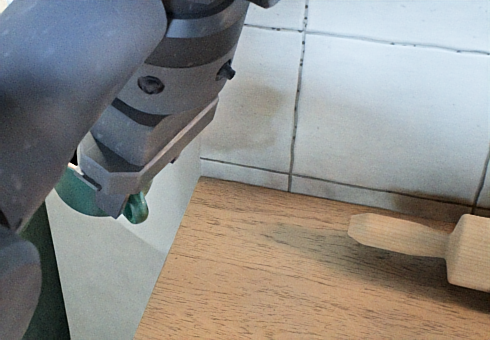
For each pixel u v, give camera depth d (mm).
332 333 628
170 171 803
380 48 617
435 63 608
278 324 640
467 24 579
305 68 653
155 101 492
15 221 332
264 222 720
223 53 472
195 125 573
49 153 335
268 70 668
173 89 482
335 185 722
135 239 892
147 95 489
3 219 329
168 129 538
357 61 632
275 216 724
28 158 327
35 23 347
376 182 702
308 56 645
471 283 622
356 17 608
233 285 672
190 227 725
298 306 650
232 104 705
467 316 627
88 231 914
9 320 285
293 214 723
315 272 673
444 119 637
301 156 714
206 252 702
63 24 347
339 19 614
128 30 362
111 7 357
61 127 339
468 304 634
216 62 475
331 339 624
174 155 575
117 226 889
